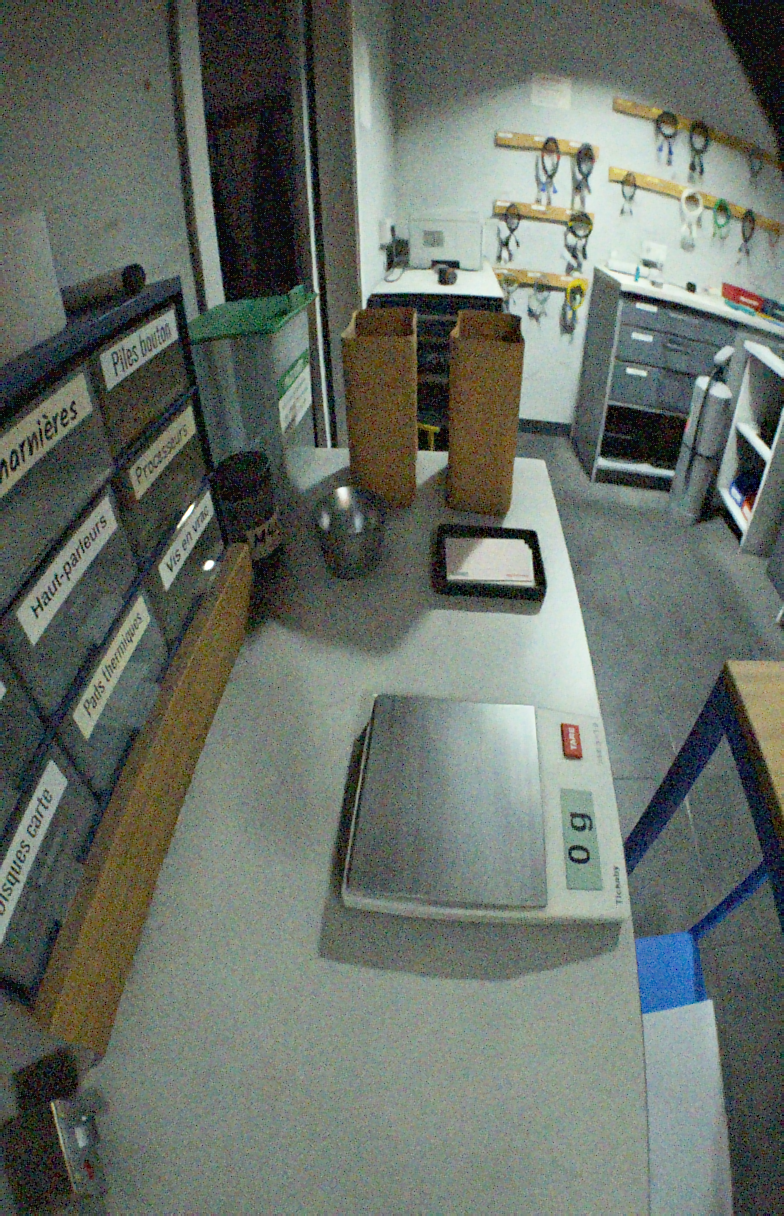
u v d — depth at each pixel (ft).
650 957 2.553
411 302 5.086
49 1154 0.368
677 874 3.351
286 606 1.364
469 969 0.722
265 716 1.104
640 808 3.822
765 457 5.575
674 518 6.972
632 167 5.903
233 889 0.820
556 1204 0.439
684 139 5.373
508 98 5.684
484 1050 0.626
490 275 5.924
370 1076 0.604
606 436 7.769
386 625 1.303
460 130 6.111
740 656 4.940
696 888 3.234
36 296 0.545
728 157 5.288
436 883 0.761
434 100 5.870
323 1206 0.456
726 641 5.124
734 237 6.040
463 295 4.889
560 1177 0.468
